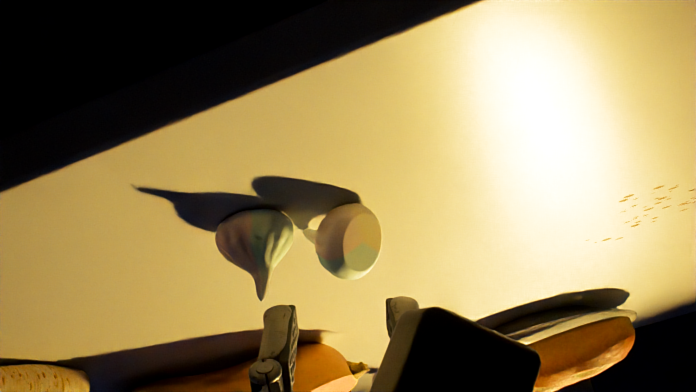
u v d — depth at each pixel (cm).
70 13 116.6
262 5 125.2
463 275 49.7
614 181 39.2
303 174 29.9
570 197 40.0
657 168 38.8
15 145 26.2
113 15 119.3
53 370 45.6
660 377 136.8
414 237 40.2
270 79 23.3
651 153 36.6
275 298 44.8
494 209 39.0
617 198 42.0
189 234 32.9
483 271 50.0
